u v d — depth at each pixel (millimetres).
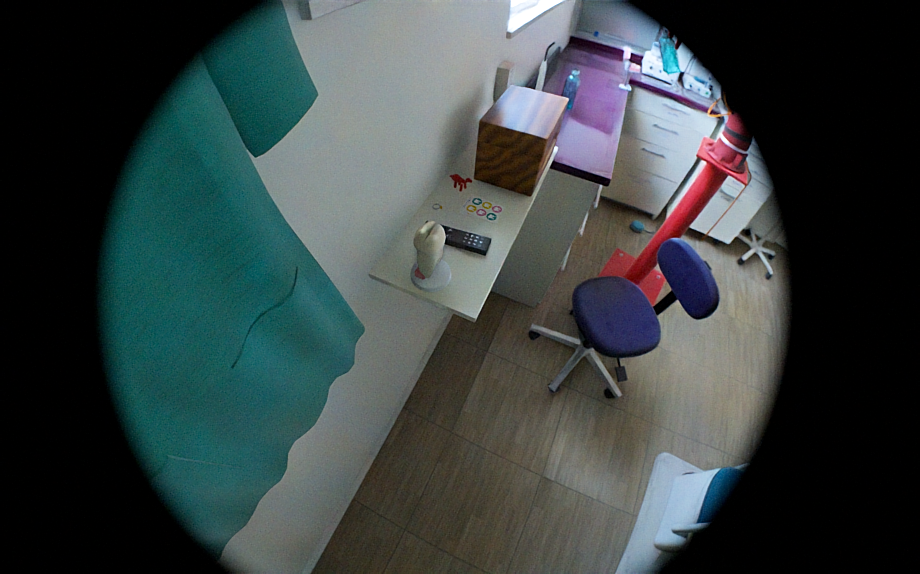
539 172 763
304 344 399
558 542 1148
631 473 1285
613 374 1544
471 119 876
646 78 1559
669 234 1461
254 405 336
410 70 513
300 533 861
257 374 321
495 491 1263
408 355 1240
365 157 506
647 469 1290
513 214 772
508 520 1200
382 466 1316
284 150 353
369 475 1295
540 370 1559
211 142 197
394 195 646
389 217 663
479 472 1305
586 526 1177
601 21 1748
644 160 1875
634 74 1577
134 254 168
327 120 395
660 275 1880
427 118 641
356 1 316
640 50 1743
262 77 218
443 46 574
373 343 852
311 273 384
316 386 475
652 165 1872
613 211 2218
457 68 667
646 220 2175
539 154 703
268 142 256
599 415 1433
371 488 1266
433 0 475
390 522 1195
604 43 1769
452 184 836
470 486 1275
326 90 371
